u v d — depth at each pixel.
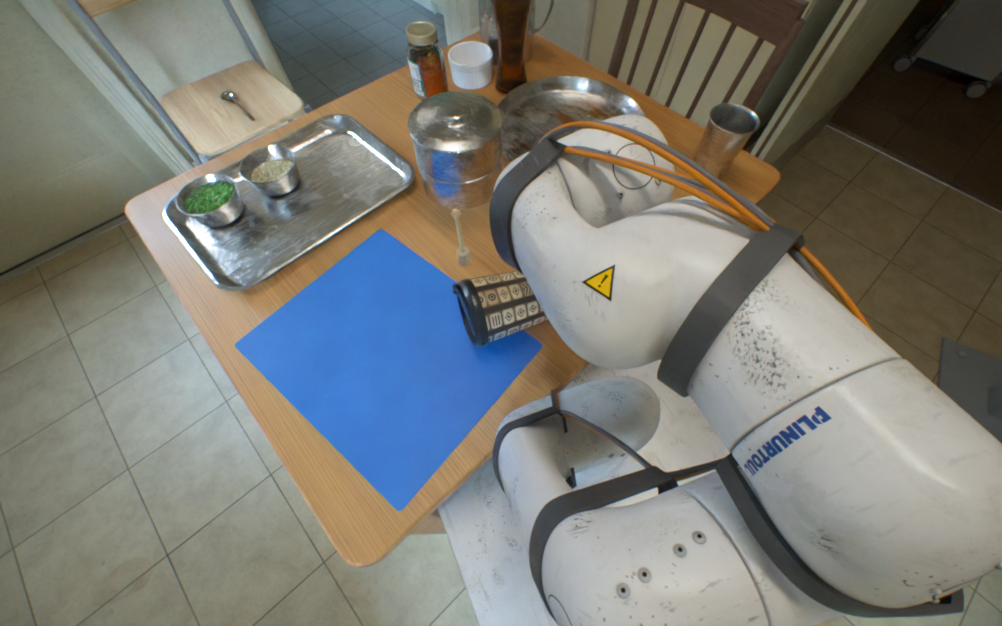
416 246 0.650
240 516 1.140
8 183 1.395
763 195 0.703
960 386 1.306
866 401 0.146
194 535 1.117
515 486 0.296
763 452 0.165
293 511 1.146
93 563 1.086
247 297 0.604
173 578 1.070
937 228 1.638
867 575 0.145
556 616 0.215
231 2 1.385
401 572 1.075
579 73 0.875
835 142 1.887
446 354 0.558
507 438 0.355
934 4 2.490
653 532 0.205
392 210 0.687
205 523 1.132
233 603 1.043
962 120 1.961
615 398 0.393
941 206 1.695
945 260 1.561
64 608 1.039
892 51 2.246
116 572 1.076
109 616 1.031
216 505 1.153
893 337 1.404
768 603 0.186
